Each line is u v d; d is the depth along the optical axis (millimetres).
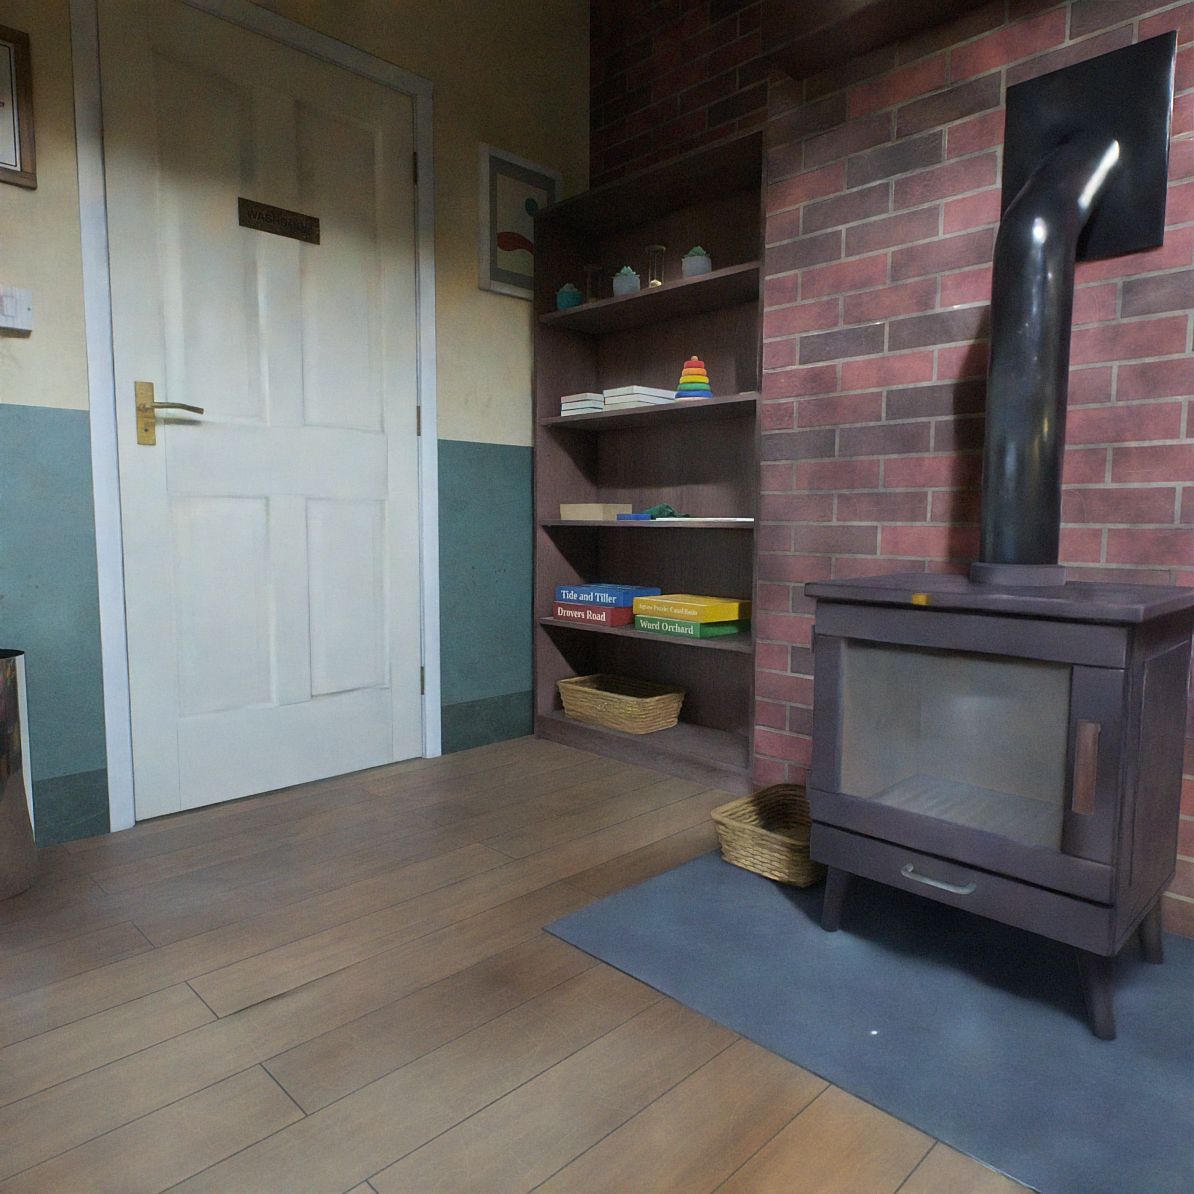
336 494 2387
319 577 2375
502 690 2843
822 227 1954
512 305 2759
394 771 2515
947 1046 1208
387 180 2430
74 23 1855
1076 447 1607
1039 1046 1209
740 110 2499
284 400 2262
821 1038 1226
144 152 1984
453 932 1543
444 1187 956
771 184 2043
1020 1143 1021
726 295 2419
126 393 1992
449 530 2646
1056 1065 1168
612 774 2496
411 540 2570
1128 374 1539
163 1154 1004
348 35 2300
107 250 1953
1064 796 1196
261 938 1518
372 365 2445
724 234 2543
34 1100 1095
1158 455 1514
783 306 2041
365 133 2383
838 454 1961
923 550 1832
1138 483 1539
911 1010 1296
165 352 2056
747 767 2275
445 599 2654
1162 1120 1062
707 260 2335
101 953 1463
